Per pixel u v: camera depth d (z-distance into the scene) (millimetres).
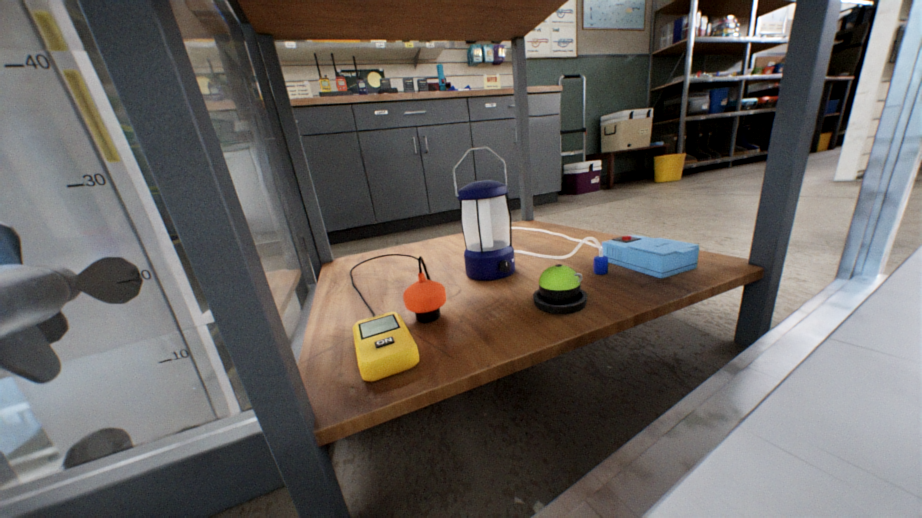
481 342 405
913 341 182
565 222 1821
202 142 203
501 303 511
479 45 2488
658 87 3248
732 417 262
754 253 520
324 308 591
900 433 131
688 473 128
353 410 315
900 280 249
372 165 2014
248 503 400
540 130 2388
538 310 470
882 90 1769
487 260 603
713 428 255
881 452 125
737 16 3538
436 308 462
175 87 191
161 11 187
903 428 133
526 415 480
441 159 2167
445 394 339
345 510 345
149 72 185
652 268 533
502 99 2217
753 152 3724
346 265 885
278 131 825
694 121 3757
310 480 294
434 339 428
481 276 618
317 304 617
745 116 4016
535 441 433
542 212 2264
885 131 416
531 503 356
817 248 961
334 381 366
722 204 1737
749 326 552
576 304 444
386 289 648
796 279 787
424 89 2125
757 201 1695
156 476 354
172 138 196
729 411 268
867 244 459
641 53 3235
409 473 412
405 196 2142
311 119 1828
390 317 451
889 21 1660
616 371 548
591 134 3266
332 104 1841
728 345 576
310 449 286
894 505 108
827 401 151
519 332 417
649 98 3375
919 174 1824
